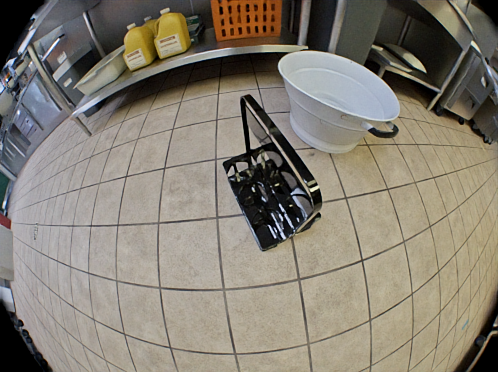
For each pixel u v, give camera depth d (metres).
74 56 0.351
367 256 0.408
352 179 0.522
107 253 0.399
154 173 0.540
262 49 0.555
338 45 0.561
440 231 0.410
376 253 0.410
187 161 0.559
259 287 0.387
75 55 0.356
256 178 0.413
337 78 0.582
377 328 0.297
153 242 0.432
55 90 0.282
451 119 0.841
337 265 0.404
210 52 0.529
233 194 0.503
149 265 0.399
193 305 0.357
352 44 0.540
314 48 0.757
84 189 0.513
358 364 0.242
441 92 0.591
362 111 0.573
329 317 0.338
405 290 0.338
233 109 0.676
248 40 0.578
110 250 0.405
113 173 0.547
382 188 0.506
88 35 0.387
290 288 0.383
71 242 0.391
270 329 0.331
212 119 0.651
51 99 0.564
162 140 0.611
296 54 0.499
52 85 0.243
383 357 0.233
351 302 0.351
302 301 0.366
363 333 0.298
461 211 0.433
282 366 0.272
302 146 0.581
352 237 0.437
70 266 0.339
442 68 0.508
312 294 0.373
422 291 0.320
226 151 0.574
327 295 0.368
